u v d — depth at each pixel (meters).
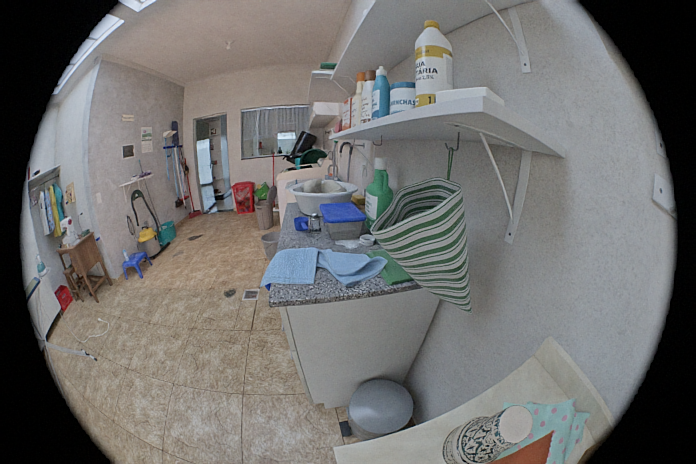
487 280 0.416
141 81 1.213
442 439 0.152
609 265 0.117
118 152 1.267
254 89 2.990
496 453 0.076
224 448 0.483
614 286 0.101
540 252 0.270
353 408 0.592
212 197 4.723
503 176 0.347
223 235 2.787
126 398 0.404
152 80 1.457
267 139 7.564
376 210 0.793
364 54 0.606
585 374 0.107
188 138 3.010
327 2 1.120
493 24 0.198
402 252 0.343
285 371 1.039
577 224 0.186
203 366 0.932
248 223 3.254
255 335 1.270
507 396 0.183
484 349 0.399
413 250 0.333
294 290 0.491
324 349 0.578
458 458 0.103
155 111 1.853
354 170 1.580
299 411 0.804
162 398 0.589
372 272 0.565
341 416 0.796
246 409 0.751
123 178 1.474
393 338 0.630
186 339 1.086
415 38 0.428
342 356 0.615
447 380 0.530
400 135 0.580
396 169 0.869
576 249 0.189
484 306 0.420
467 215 0.480
